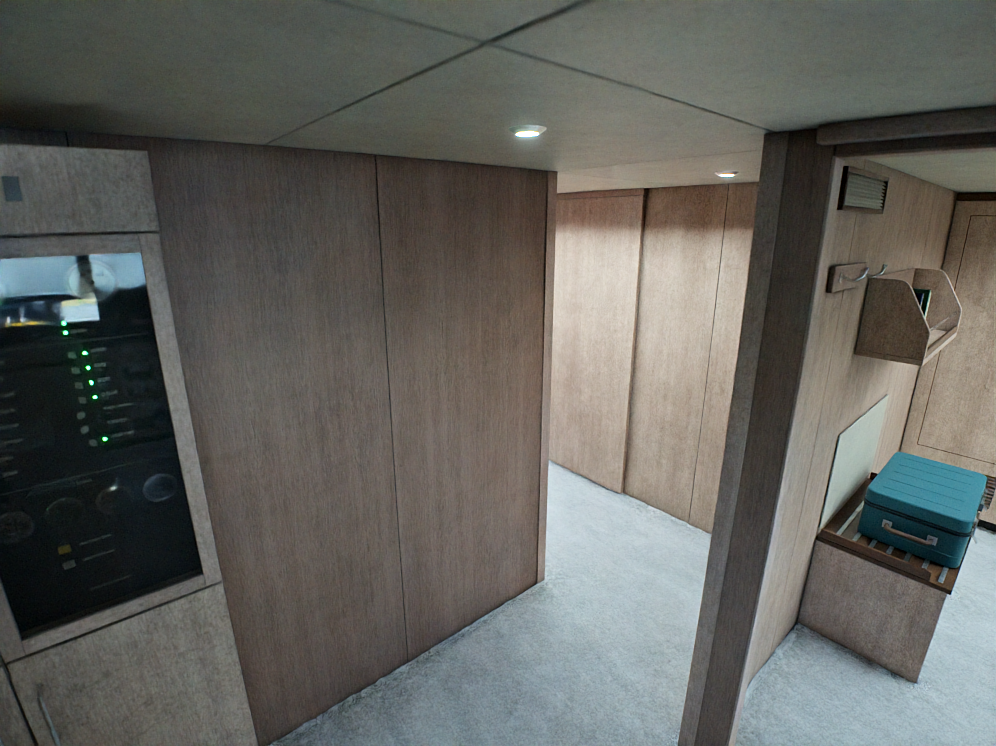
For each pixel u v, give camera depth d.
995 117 0.790
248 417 1.381
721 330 2.550
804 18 0.490
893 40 0.537
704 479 2.775
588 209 3.024
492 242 1.807
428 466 1.834
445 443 1.864
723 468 1.342
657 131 1.110
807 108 0.868
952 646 1.993
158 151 1.120
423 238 1.621
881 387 2.270
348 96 0.807
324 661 1.715
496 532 2.155
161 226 1.156
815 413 1.647
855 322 1.743
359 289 1.515
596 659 1.992
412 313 1.654
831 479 1.955
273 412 1.423
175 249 1.184
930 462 2.200
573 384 3.382
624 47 0.587
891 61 0.607
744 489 1.309
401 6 0.474
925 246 2.301
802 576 2.038
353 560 1.707
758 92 0.773
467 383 1.872
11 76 0.639
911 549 1.892
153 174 1.124
